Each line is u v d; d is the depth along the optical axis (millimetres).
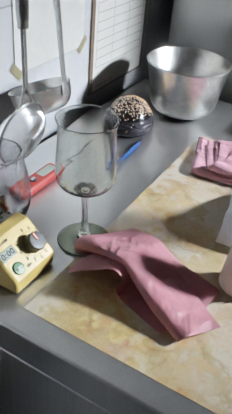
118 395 522
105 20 992
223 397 520
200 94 975
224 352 567
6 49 776
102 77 1063
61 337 566
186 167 892
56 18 701
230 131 1024
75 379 551
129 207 779
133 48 1141
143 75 1252
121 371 536
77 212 758
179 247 711
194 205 798
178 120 1046
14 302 602
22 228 633
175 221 760
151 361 549
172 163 899
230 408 510
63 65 742
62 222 736
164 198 807
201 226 755
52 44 872
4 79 797
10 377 630
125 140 956
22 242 625
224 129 1029
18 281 600
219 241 709
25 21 623
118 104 951
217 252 709
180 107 996
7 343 592
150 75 1012
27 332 568
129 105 944
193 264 684
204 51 1075
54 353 549
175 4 1173
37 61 852
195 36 1186
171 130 1006
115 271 660
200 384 530
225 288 635
